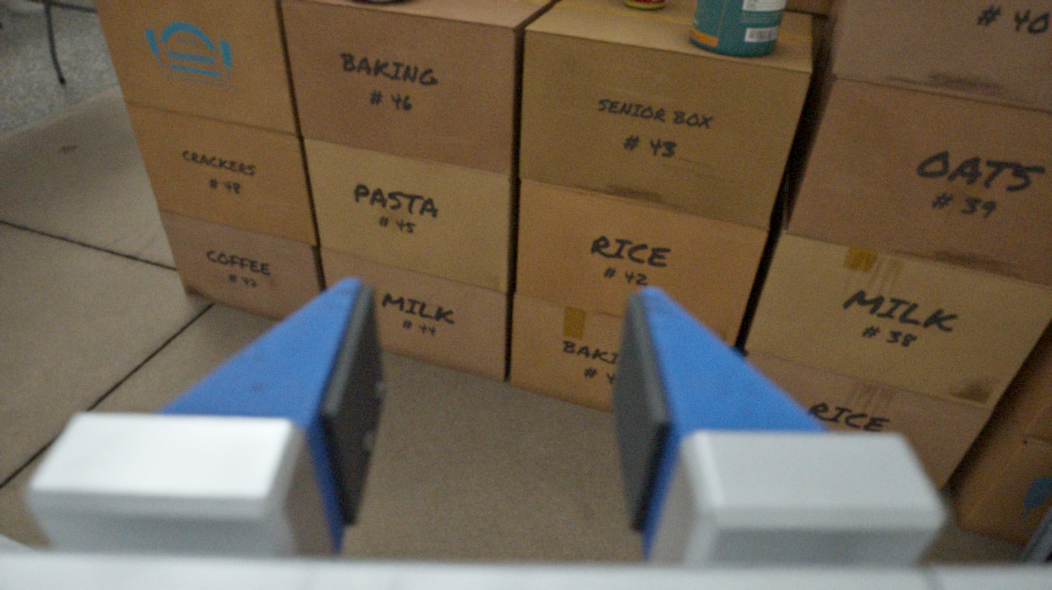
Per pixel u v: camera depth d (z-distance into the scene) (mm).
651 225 1360
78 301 1964
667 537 77
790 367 1443
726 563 67
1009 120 1040
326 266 1732
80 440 66
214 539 64
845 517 64
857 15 1032
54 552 56
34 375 1714
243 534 64
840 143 1145
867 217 1204
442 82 1328
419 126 1404
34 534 1353
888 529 64
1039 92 1003
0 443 1533
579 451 1602
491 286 1591
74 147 2774
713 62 1141
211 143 1622
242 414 75
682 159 1258
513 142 1370
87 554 56
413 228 1567
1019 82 1005
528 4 1358
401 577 55
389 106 1399
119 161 2688
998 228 1138
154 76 1562
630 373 97
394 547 1377
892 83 1069
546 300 1560
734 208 1279
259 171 1625
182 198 1767
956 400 1355
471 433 1632
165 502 62
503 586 55
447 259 1587
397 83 1362
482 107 1332
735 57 1134
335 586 54
